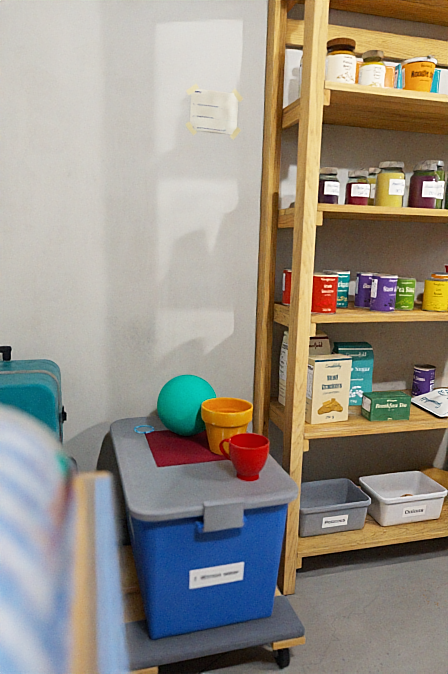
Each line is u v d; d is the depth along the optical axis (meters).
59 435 1.413
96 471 1.680
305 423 1.523
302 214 1.322
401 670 1.272
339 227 1.734
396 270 1.821
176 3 1.471
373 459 1.953
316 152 1.292
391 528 1.656
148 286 1.607
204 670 1.258
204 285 1.652
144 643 1.171
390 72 1.551
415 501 1.662
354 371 1.673
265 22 1.544
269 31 1.522
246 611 1.232
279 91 1.521
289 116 1.486
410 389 1.914
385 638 1.375
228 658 1.296
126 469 1.264
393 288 1.472
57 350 1.573
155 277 1.607
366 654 1.320
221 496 1.148
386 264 1.806
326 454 1.895
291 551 1.507
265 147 1.582
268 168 1.560
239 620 1.234
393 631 1.401
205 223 1.614
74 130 1.467
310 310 1.372
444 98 1.354
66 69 1.431
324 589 1.565
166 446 1.413
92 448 1.662
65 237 1.516
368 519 1.707
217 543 1.151
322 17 1.231
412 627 1.417
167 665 1.270
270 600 1.244
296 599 1.518
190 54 1.507
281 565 1.537
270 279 1.628
